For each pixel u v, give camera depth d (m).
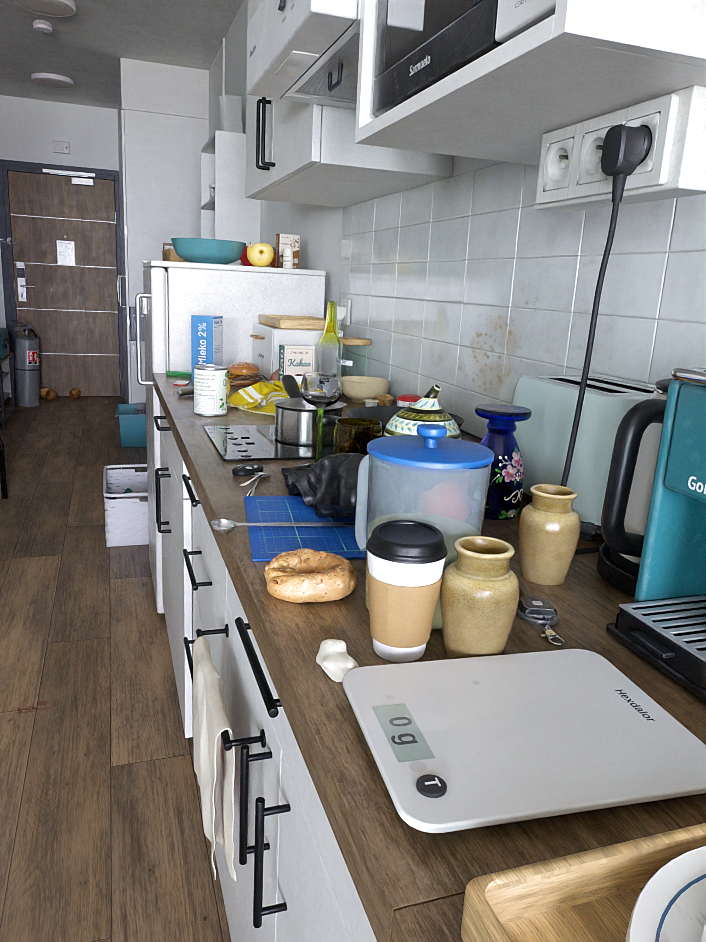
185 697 1.724
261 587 0.719
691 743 0.470
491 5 0.682
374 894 0.379
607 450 0.869
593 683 0.537
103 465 4.605
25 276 6.684
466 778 0.425
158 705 2.057
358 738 0.486
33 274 6.705
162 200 5.330
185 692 1.721
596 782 0.427
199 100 5.238
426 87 0.844
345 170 1.590
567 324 1.209
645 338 1.034
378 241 2.039
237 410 1.697
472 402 1.536
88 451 4.947
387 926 0.362
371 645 0.614
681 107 0.686
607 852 0.355
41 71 5.465
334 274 2.467
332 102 1.448
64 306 6.857
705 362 0.931
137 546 3.257
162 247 5.412
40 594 2.722
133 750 1.856
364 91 1.001
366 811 0.419
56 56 5.064
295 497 1.017
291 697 0.551
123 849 1.534
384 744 0.452
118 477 3.692
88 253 6.807
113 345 7.085
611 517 0.699
